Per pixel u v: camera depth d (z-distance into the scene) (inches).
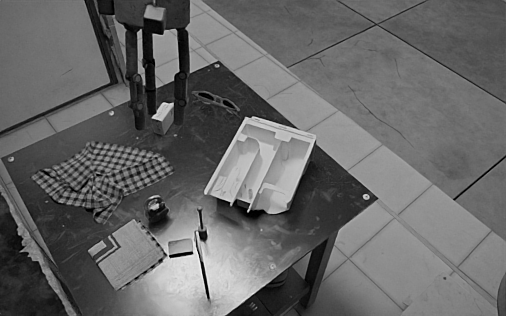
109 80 93.81
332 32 111.25
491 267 68.78
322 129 88.02
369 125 89.19
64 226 38.28
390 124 89.56
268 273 35.89
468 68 102.85
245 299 34.38
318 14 116.75
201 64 100.99
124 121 47.08
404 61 103.96
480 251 70.61
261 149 42.88
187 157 43.95
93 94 93.10
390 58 104.59
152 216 37.84
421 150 84.99
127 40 21.54
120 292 34.47
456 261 69.30
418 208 75.86
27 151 43.89
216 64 53.91
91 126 46.45
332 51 105.81
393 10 119.18
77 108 90.11
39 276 25.59
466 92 97.00
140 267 35.67
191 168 43.02
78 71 87.29
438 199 77.27
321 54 104.87
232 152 40.79
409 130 88.56
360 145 85.39
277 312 54.78
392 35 111.12
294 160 42.88
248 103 49.54
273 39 108.46
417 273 67.77
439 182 79.84
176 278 35.38
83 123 46.71
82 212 39.29
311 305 63.93
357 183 42.35
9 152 81.73
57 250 36.74
